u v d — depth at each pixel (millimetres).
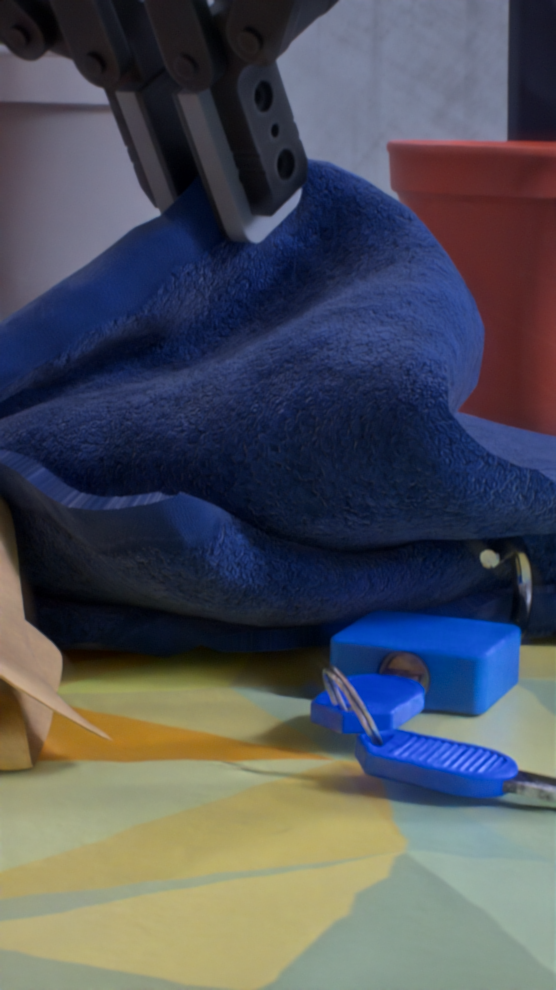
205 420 405
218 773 353
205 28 418
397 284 433
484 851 319
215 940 282
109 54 435
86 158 868
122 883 302
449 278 443
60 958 274
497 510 389
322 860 313
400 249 454
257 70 433
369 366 395
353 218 464
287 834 324
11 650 373
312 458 392
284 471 395
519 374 707
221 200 446
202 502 390
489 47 1294
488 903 298
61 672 413
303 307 456
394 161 725
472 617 430
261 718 385
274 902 296
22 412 445
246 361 417
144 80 442
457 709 388
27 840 319
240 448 399
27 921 287
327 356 402
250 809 335
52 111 859
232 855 314
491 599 432
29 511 414
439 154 697
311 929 287
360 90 1321
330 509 394
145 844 318
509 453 438
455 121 1307
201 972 271
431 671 389
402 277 438
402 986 269
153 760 359
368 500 390
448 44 1301
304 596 399
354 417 388
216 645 415
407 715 369
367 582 403
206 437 403
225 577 393
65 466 418
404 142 715
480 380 714
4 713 346
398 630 402
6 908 292
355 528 397
